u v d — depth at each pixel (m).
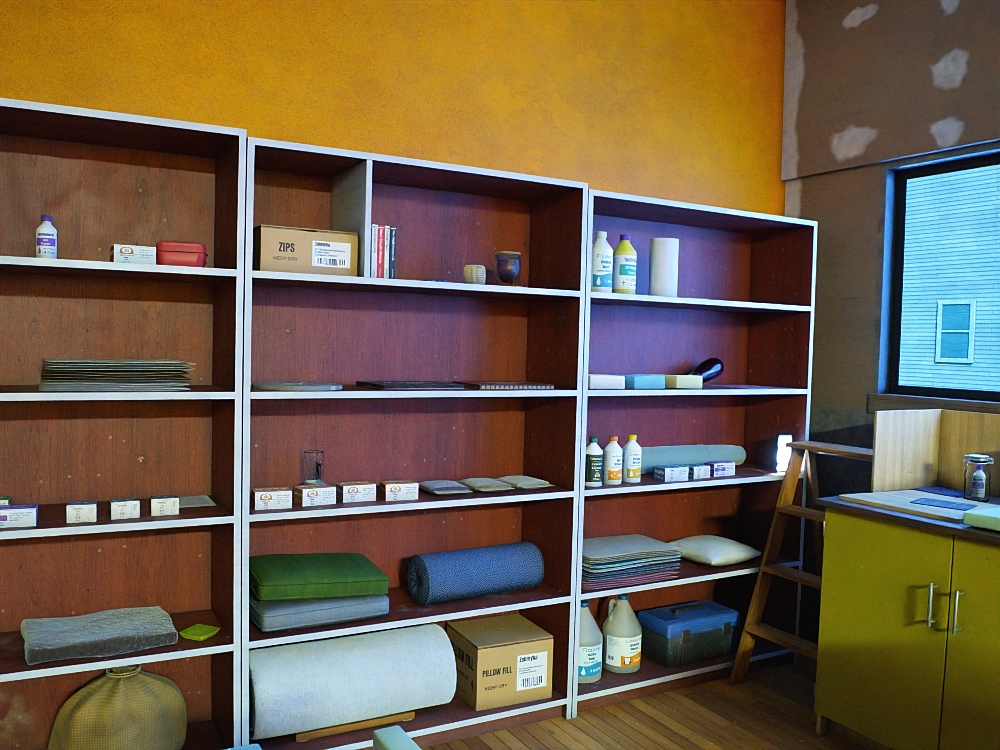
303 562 2.692
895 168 3.445
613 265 3.174
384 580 2.687
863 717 2.760
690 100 3.634
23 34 2.408
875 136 3.473
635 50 3.478
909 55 3.327
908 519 2.591
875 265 3.513
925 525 2.539
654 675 3.266
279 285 2.760
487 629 3.082
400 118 2.994
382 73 2.952
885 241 3.478
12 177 2.408
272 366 2.811
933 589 2.545
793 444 3.455
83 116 2.182
